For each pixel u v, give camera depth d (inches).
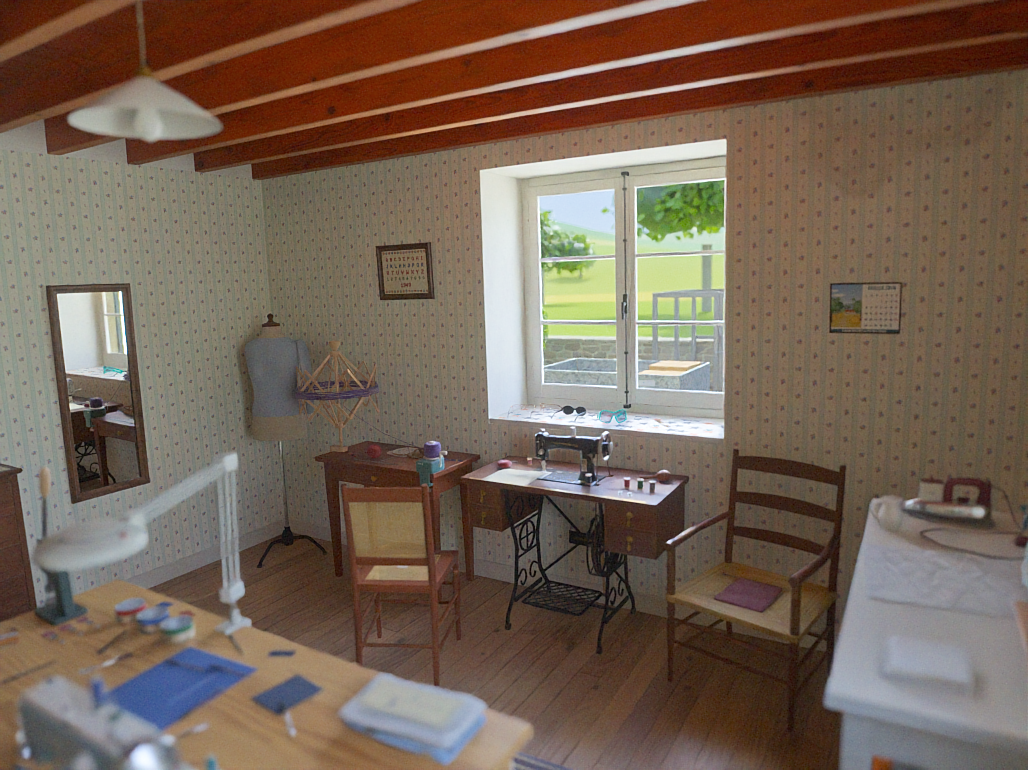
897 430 112.04
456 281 152.60
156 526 159.10
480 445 155.43
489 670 120.42
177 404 162.47
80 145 128.75
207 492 170.53
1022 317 101.15
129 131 67.37
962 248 103.90
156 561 159.41
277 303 182.95
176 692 64.06
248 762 54.30
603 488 124.01
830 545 106.33
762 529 120.18
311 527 187.42
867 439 114.57
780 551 124.53
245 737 57.44
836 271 113.48
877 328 111.37
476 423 155.16
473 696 112.87
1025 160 98.25
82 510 144.29
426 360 159.93
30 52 96.23
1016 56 94.85
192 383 165.66
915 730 53.39
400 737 56.20
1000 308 102.44
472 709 57.75
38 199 133.96
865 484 115.66
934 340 107.56
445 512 163.34
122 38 90.49
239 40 79.15
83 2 66.12
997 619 64.60
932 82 102.79
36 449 135.93
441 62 104.59
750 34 81.96
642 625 134.53
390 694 59.65
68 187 138.75
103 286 144.61
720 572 120.41
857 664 58.36
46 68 101.06
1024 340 101.41
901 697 53.43
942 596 69.70
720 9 83.26
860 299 111.80
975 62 97.45
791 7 79.24
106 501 148.69
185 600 150.76
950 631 62.91
